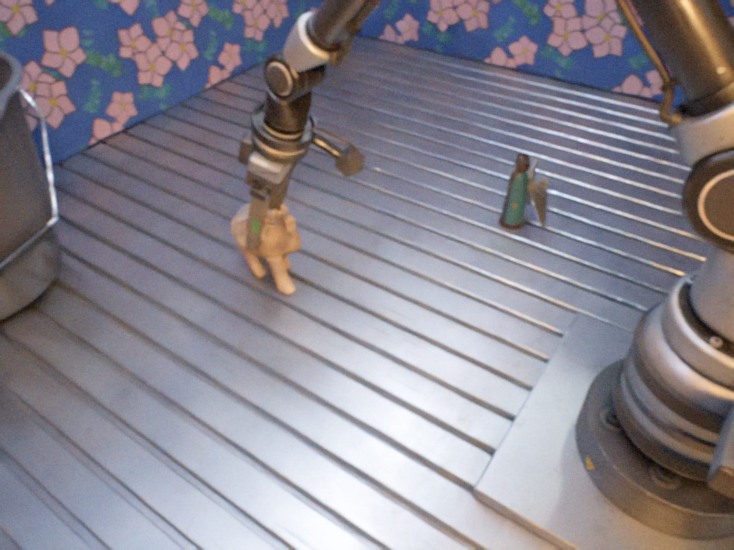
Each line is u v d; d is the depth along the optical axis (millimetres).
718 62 329
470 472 560
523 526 519
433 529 519
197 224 879
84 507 543
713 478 368
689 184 360
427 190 932
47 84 962
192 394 639
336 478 559
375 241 836
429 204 902
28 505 545
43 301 759
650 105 1142
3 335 731
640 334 471
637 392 469
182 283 788
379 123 1112
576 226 850
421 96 1197
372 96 1205
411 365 665
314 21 488
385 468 566
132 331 731
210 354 683
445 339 690
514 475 538
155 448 603
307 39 496
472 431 594
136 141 1085
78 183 979
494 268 785
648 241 821
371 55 1379
